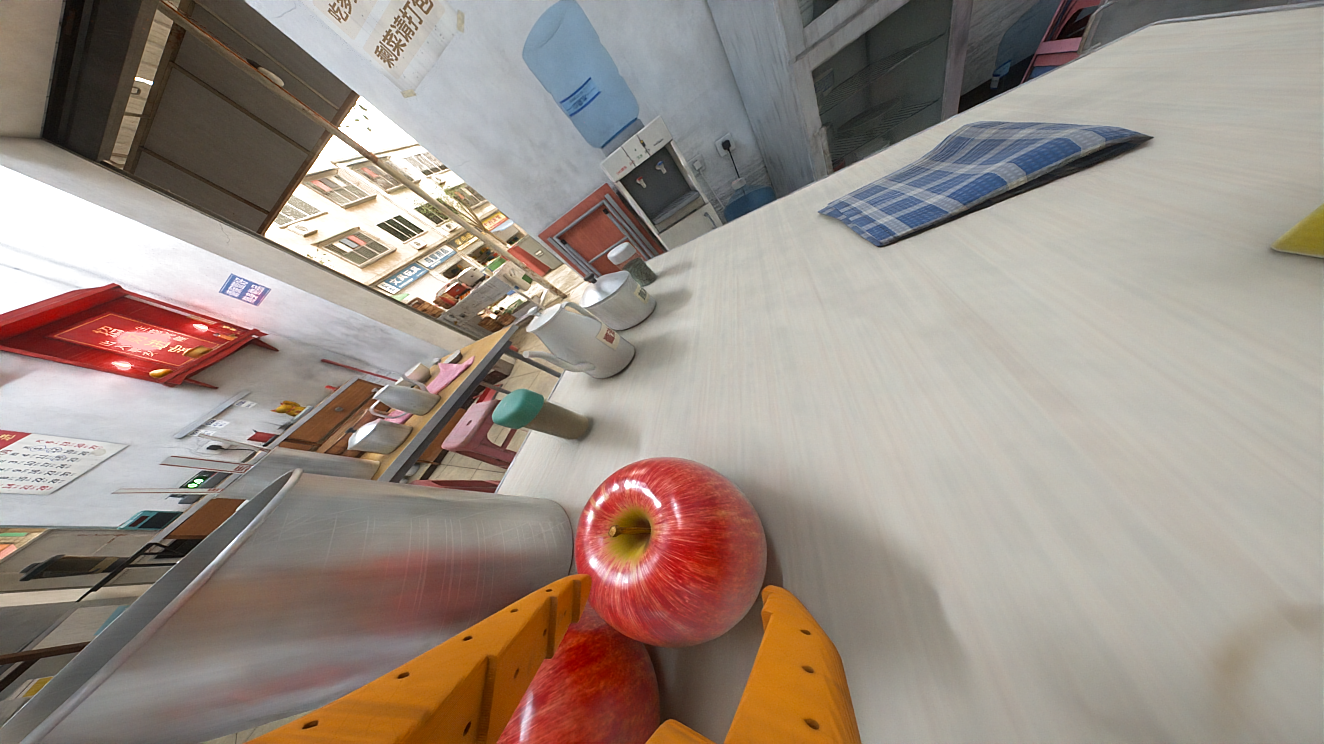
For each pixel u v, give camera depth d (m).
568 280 4.165
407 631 0.108
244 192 2.353
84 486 1.306
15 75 1.059
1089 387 0.104
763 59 0.960
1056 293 0.130
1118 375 0.102
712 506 0.094
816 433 0.145
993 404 0.115
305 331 1.905
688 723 0.100
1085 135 0.162
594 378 0.314
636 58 1.105
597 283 0.320
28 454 1.235
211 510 1.280
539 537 0.164
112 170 1.356
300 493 0.110
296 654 0.088
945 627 0.086
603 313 0.328
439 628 0.115
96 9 1.035
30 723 0.084
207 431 1.588
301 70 1.883
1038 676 0.073
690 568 0.080
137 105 2.206
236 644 0.080
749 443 0.161
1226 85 0.154
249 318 1.775
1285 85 0.138
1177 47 0.190
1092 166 0.164
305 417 1.576
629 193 1.297
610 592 0.085
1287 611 0.063
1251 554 0.069
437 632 0.115
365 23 0.959
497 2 0.960
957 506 0.101
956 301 0.153
